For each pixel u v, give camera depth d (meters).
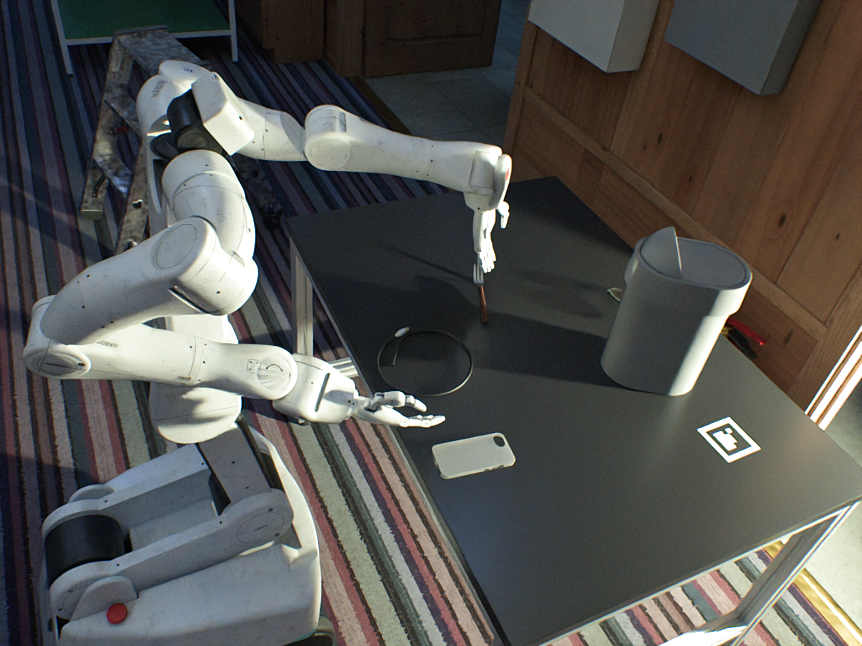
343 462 2.289
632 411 1.500
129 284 0.895
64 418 2.302
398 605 1.951
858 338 1.727
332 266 1.763
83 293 0.914
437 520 1.322
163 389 1.212
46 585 1.618
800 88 1.722
